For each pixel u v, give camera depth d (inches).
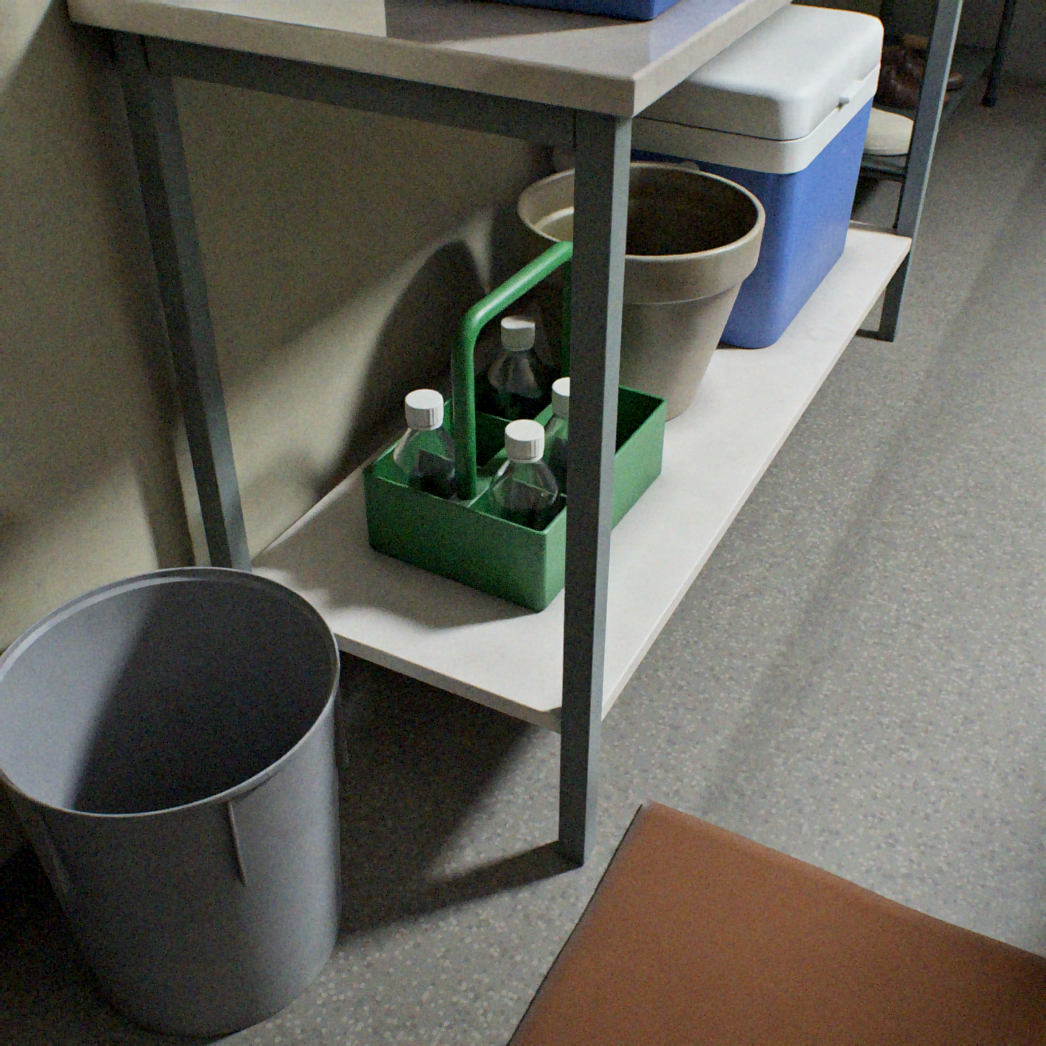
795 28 57.12
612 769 44.60
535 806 43.22
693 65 27.99
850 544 55.34
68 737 36.82
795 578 53.39
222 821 30.60
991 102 103.58
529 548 40.46
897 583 53.12
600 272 28.80
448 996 37.30
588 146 27.27
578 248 28.75
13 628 35.95
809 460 60.80
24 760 34.58
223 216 39.25
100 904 32.21
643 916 39.32
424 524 42.46
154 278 37.22
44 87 31.71
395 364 51.41
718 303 47.74
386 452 43.80
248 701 39.28
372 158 45.80
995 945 38.47
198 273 36.17
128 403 37.70
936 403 65.17
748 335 56.40
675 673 48.62
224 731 40.08
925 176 64.88
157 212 34.65
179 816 29.63
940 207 86.53
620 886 40.24
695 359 49.51
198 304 36.54
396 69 27.76
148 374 38.14
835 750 45.35
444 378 55.64
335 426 48.57
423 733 46.02
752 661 49.18
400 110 29.21
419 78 27.60
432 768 44.63
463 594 42.69
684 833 41.99
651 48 26.88
